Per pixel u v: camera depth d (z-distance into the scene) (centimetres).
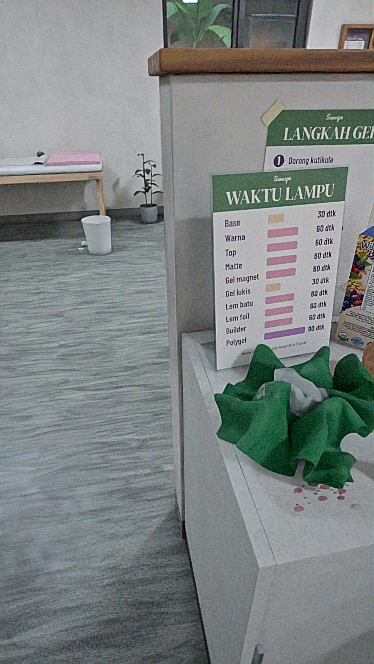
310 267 58.3
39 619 96.5
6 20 306.7
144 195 401.4
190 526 94.3
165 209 68.0
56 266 295.2
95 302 243.3
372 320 63.0
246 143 55.6
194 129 53.3
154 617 96.6
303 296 60.0
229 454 47.5
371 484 43.7
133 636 93.3
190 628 94.5
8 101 335.9
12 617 97.0
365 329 64.5
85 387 172.8
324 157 58.7
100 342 204.0
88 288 261.0
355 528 39.3
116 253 317.7
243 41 348.0
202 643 91.9
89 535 114.8
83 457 139.5
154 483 129.8
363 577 48.2
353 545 37.8
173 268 66.0
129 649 91.1
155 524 117.4
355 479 44.3
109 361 189.4
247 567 40.8
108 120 357.9
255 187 51.3
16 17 306.8
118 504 123.3
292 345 63.1
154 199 405.6
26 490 128.1
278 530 39.2
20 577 105.0
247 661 51.2
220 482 50.4
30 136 353.4
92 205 397.3
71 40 321.0
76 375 180.3
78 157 334.1
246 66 49.0
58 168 301.7
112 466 135.9
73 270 288.1
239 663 51.2
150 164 362.2
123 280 271.5
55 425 153.1
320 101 54.3
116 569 106.5
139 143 373.4
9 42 314.4
